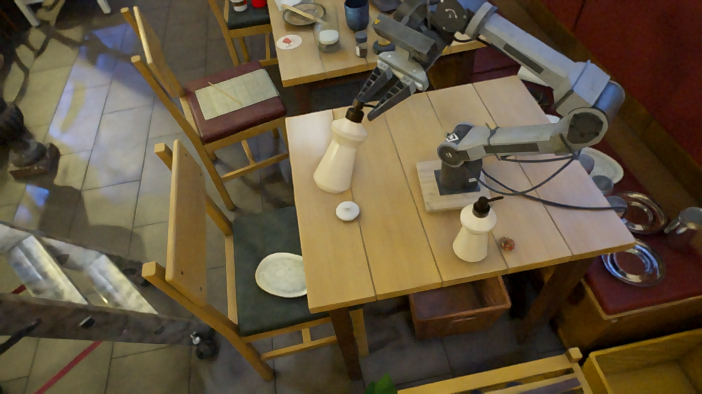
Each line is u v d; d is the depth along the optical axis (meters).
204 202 1.098
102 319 1.104
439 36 0.726
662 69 1.236
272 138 2.193
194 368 1.496
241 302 1.149
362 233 0.948
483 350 1.447
